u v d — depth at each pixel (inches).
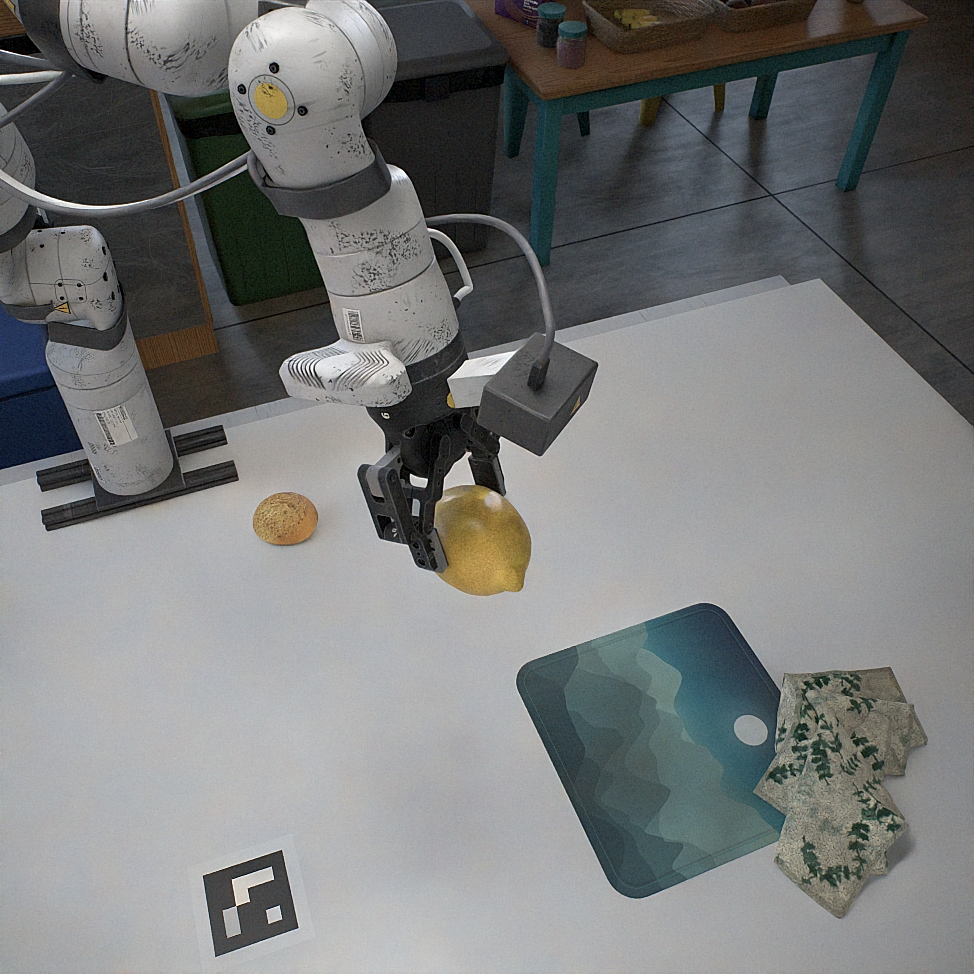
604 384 52.15
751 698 39.46
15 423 75.30
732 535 45.28
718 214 117.66
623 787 36.83
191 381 96.28
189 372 97.16
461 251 110.80
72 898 33.91
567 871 34.79
